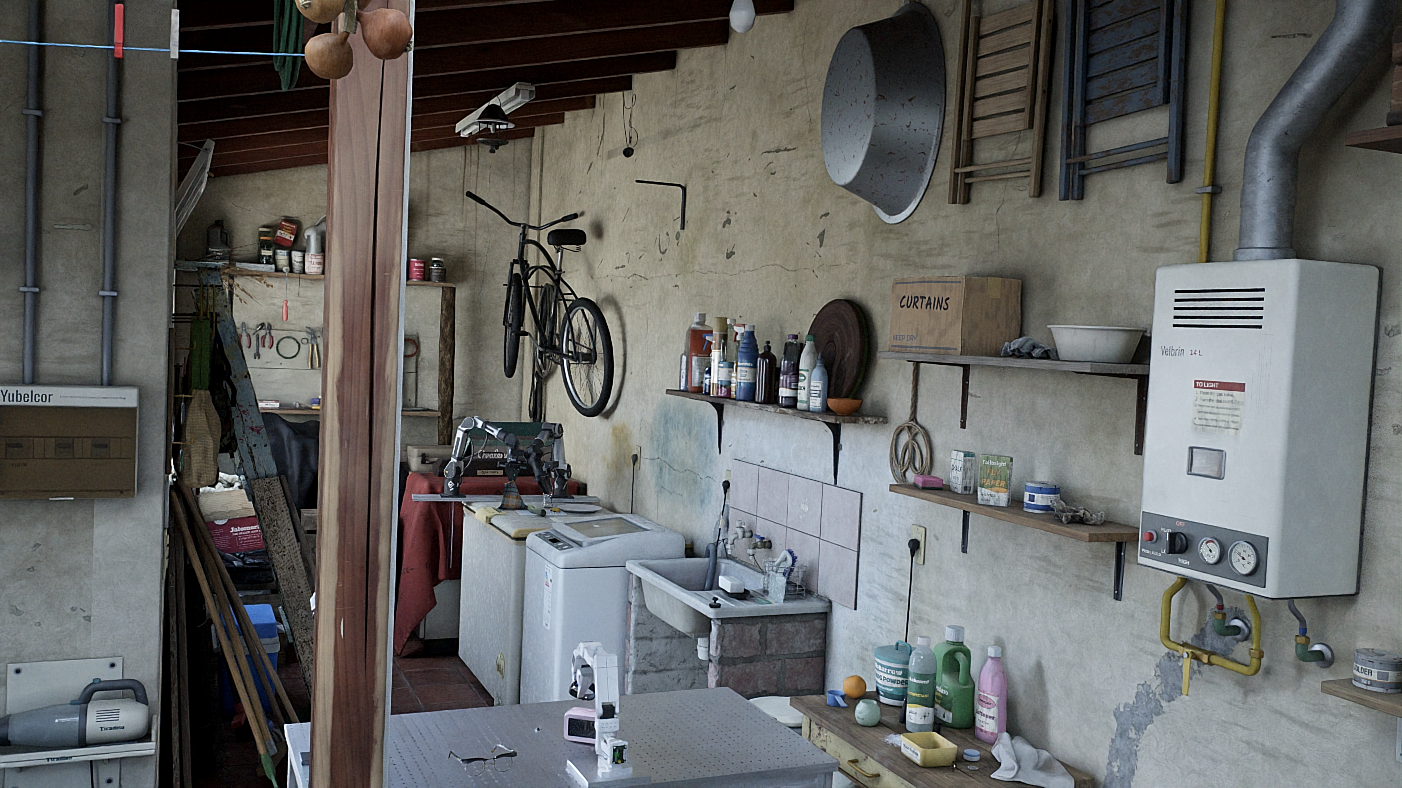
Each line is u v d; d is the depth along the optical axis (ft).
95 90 9.196
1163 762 9.430
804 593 14.502
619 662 16.549
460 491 21.711
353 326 5.750
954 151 11.888
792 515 15.074
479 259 26.358
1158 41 9.538
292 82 7.374
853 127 12.625
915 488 11.658
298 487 22.451
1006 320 10.968
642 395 20.146
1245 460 7.808
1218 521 7.997
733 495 16.681
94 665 9.423
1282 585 7.627
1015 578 11.121
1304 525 7.670
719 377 15.789
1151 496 8.545
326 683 5.807
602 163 22.350
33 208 9.023
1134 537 9.452
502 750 9.790
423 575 21.252
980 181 11.656
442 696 19.347
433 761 9.478
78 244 9.215
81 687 9.397
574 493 22.606
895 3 13.236
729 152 17.161
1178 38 9.255
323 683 5.805
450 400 25.549
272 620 18.229
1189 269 8.277
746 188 16.615
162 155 9.402
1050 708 10.643
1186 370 8.277
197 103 16.457
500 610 18.639
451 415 25.596
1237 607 8.811
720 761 9.764
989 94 11.524
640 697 11.370
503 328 26.662
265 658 15.496
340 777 5.859
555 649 16.235
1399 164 7.734
